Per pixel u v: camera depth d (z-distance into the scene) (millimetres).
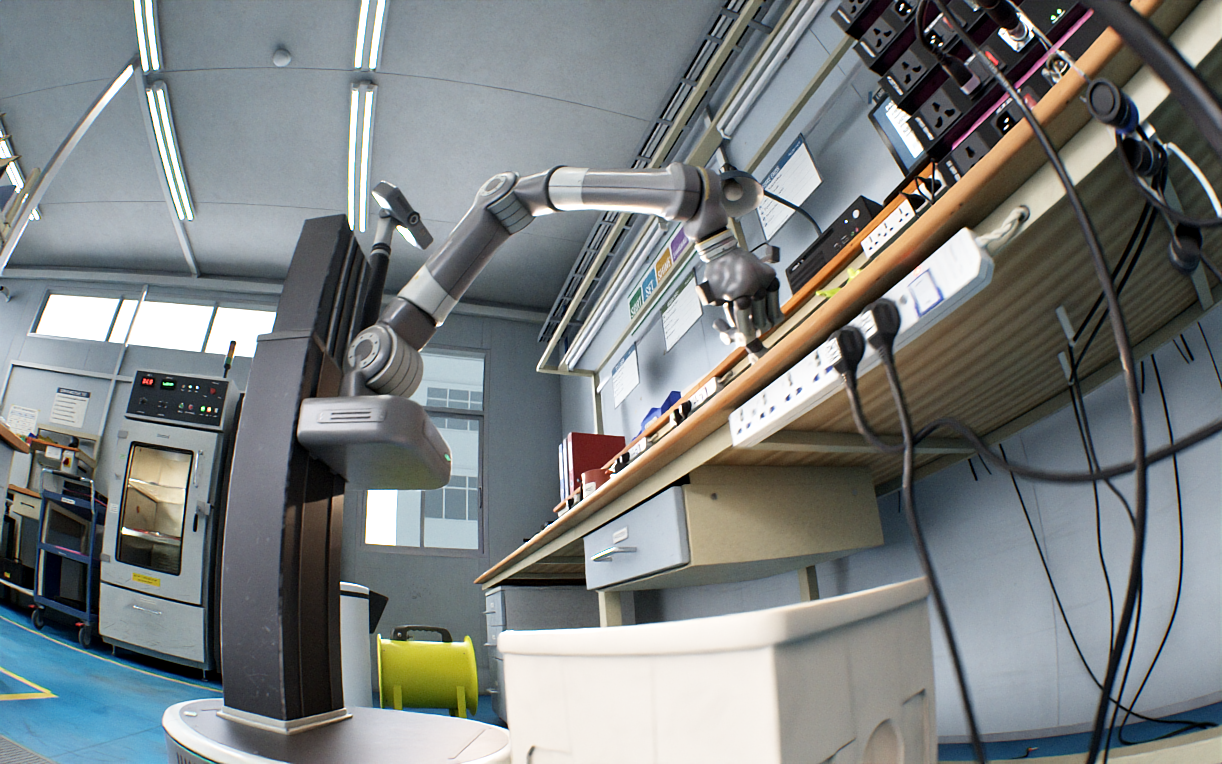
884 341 379
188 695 1447
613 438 2722
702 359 2218
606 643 360
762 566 895
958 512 1008
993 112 296
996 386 644
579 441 2644
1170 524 496
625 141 2968
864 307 403
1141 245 269
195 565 2087
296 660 630
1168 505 508
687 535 768
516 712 434
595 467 2614
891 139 1071
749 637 273
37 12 1010
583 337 2695
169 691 1395
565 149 2996
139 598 1852
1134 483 593
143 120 2082
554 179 894
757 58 1347
